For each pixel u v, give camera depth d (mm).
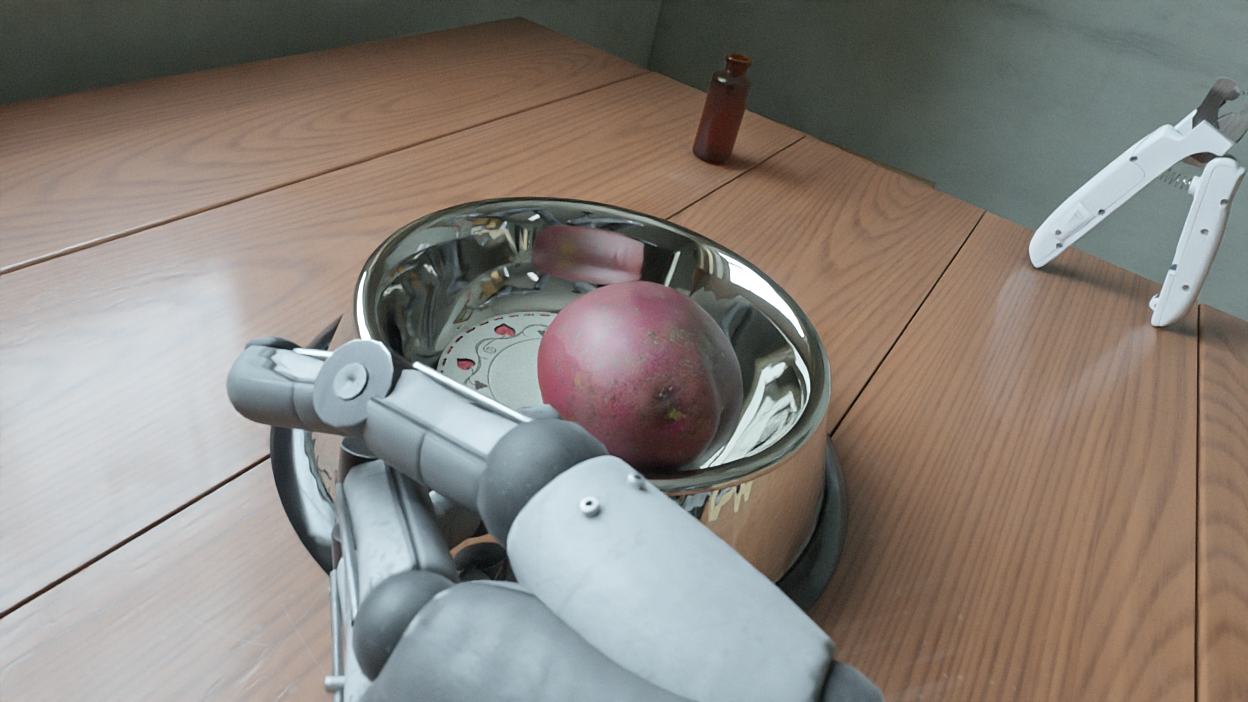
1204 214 505
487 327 349
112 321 338
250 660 237
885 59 1072
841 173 650
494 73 667
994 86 1016
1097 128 975
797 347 329
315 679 236
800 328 334
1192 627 327
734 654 97
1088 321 530
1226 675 311
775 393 326
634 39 1193
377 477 154
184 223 405
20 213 384
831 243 543
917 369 439
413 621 111
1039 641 305
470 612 109
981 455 390
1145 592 338
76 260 365
